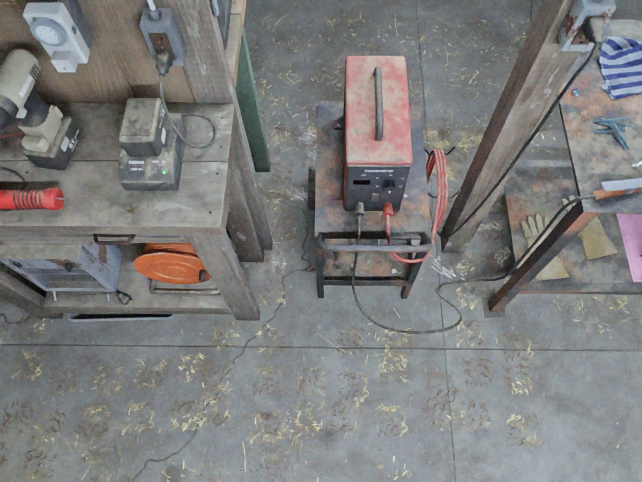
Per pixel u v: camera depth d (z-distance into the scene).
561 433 1.747
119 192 1.131
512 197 1.869
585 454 1.719
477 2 2.612
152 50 1.025
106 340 1.888
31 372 1.840
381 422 1.762
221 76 1.158
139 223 1.099
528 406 1.784
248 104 1.799
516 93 1.209
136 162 1.092
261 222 1.816
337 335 1.892
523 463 1.708
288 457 1.719
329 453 1.723
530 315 1.921
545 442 1.735
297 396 1.802
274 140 2.256
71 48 0.972
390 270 1.845
